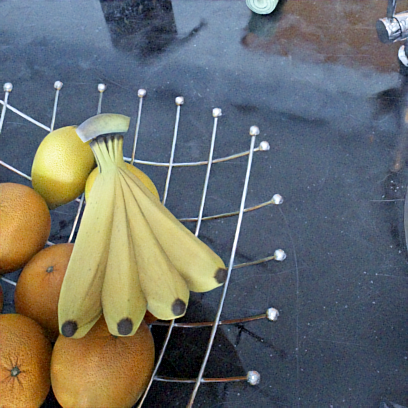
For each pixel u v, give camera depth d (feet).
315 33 2.528
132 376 1.294
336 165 2.001
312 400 1.468
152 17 2.691
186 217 1.888
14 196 1.589
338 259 1.745
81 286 1.293
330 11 2.635
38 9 2.799
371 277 1.696
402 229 1.804
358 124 2.130
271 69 2.378
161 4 2.762
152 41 2.562
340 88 2.272
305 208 1.883
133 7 2.759
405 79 2.284
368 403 1.455
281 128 2.141
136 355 1.317
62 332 1.189
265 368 1.532
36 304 1.459
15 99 2.349
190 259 1.367
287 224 1.844
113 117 1.630
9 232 1.523
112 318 1.228
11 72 2.473
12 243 1.524
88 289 1.284
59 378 1.282
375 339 1.567
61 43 2.595
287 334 1.592
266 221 1.857
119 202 1.514
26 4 2.837
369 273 1.706
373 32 2.507
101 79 2.403
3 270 1.547
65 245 1.584
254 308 1.652
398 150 2.030
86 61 2.493
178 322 1.532
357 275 1.704
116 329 1.211
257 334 1.598
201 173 2.014
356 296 1.658
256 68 2.389
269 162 2.029
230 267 1.514
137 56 2.495
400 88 2.250
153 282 1.319
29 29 2.687
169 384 1.519
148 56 2.490
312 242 1.792
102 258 1.384
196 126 2.176
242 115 2.201
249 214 1.880
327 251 1.766
